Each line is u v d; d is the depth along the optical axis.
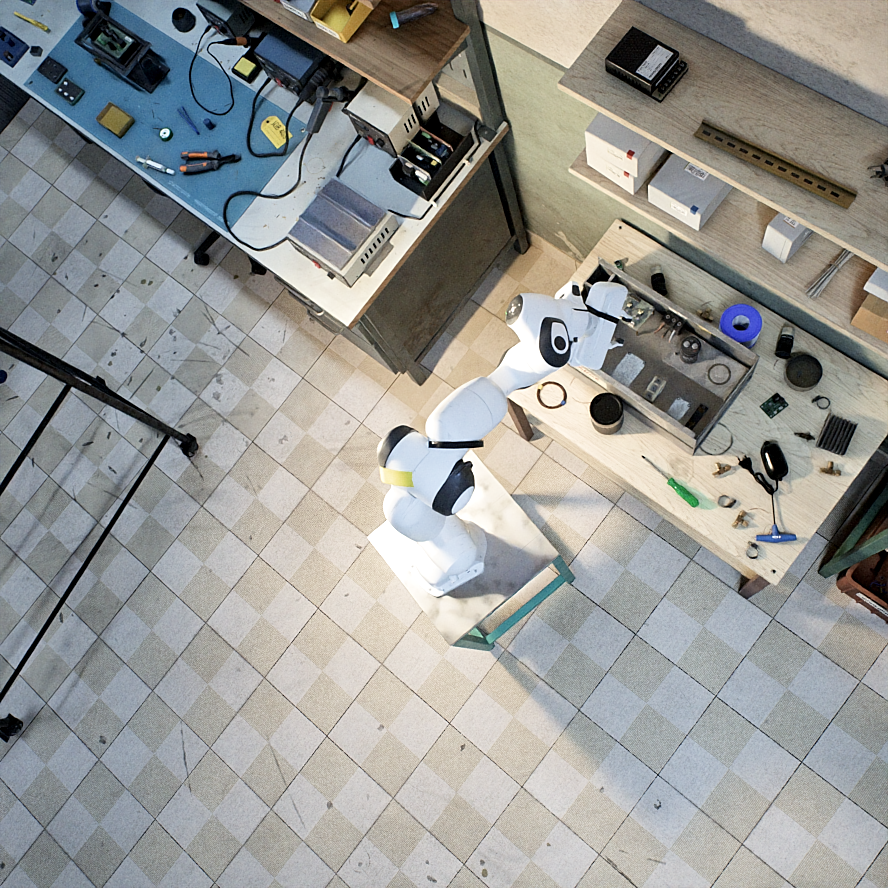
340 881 2.898
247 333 3.452
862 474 2.848
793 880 2.624
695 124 1.609
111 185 3.760
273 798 3.008
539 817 2.814
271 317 3.445
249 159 2.669
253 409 3.369
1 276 3.772
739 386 2.256
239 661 3.147
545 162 2.604
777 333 2.390
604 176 1.951
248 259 3.529
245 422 3.363
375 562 3.126
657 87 1.634
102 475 3.442
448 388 3.220
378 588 3.101
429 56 2.098
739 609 2.832
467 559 2.020
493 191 2.785
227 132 2.710
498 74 2.331
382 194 2.545
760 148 1.564
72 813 3.148
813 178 1.537
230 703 3.118
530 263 3.266
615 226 2.562
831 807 2.647
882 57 1.411
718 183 1.817
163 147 2.748
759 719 2.745
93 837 3.111
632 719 2.823
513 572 2.355
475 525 2.389
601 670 2.878
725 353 2.354
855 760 2.662
